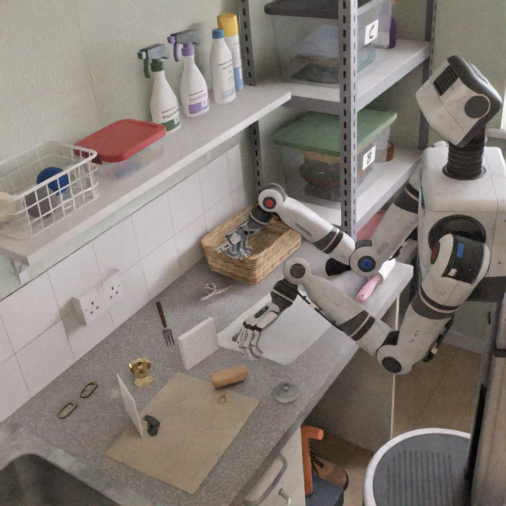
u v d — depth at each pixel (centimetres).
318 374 163.4
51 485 152.3
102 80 158.8
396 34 242.1
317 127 223.9
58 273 161.5
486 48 226.7
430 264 134.1
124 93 166.0
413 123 256.3
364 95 195.1
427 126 249.0
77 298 165.8
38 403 162.6
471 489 196.4
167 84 162.4
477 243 130.0
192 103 173.4
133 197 142.7
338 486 229.6
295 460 168.8
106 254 174.2
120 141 148.5
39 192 130.4
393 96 255.3
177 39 163.9
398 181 238.0
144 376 162.7
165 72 176.8
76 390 165.4
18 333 155.6
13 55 136.7
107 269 176.0
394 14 238.7
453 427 259.6
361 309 155.6
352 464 248.4
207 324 167.1
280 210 174.4
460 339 295.1
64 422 156.5
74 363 174.1
